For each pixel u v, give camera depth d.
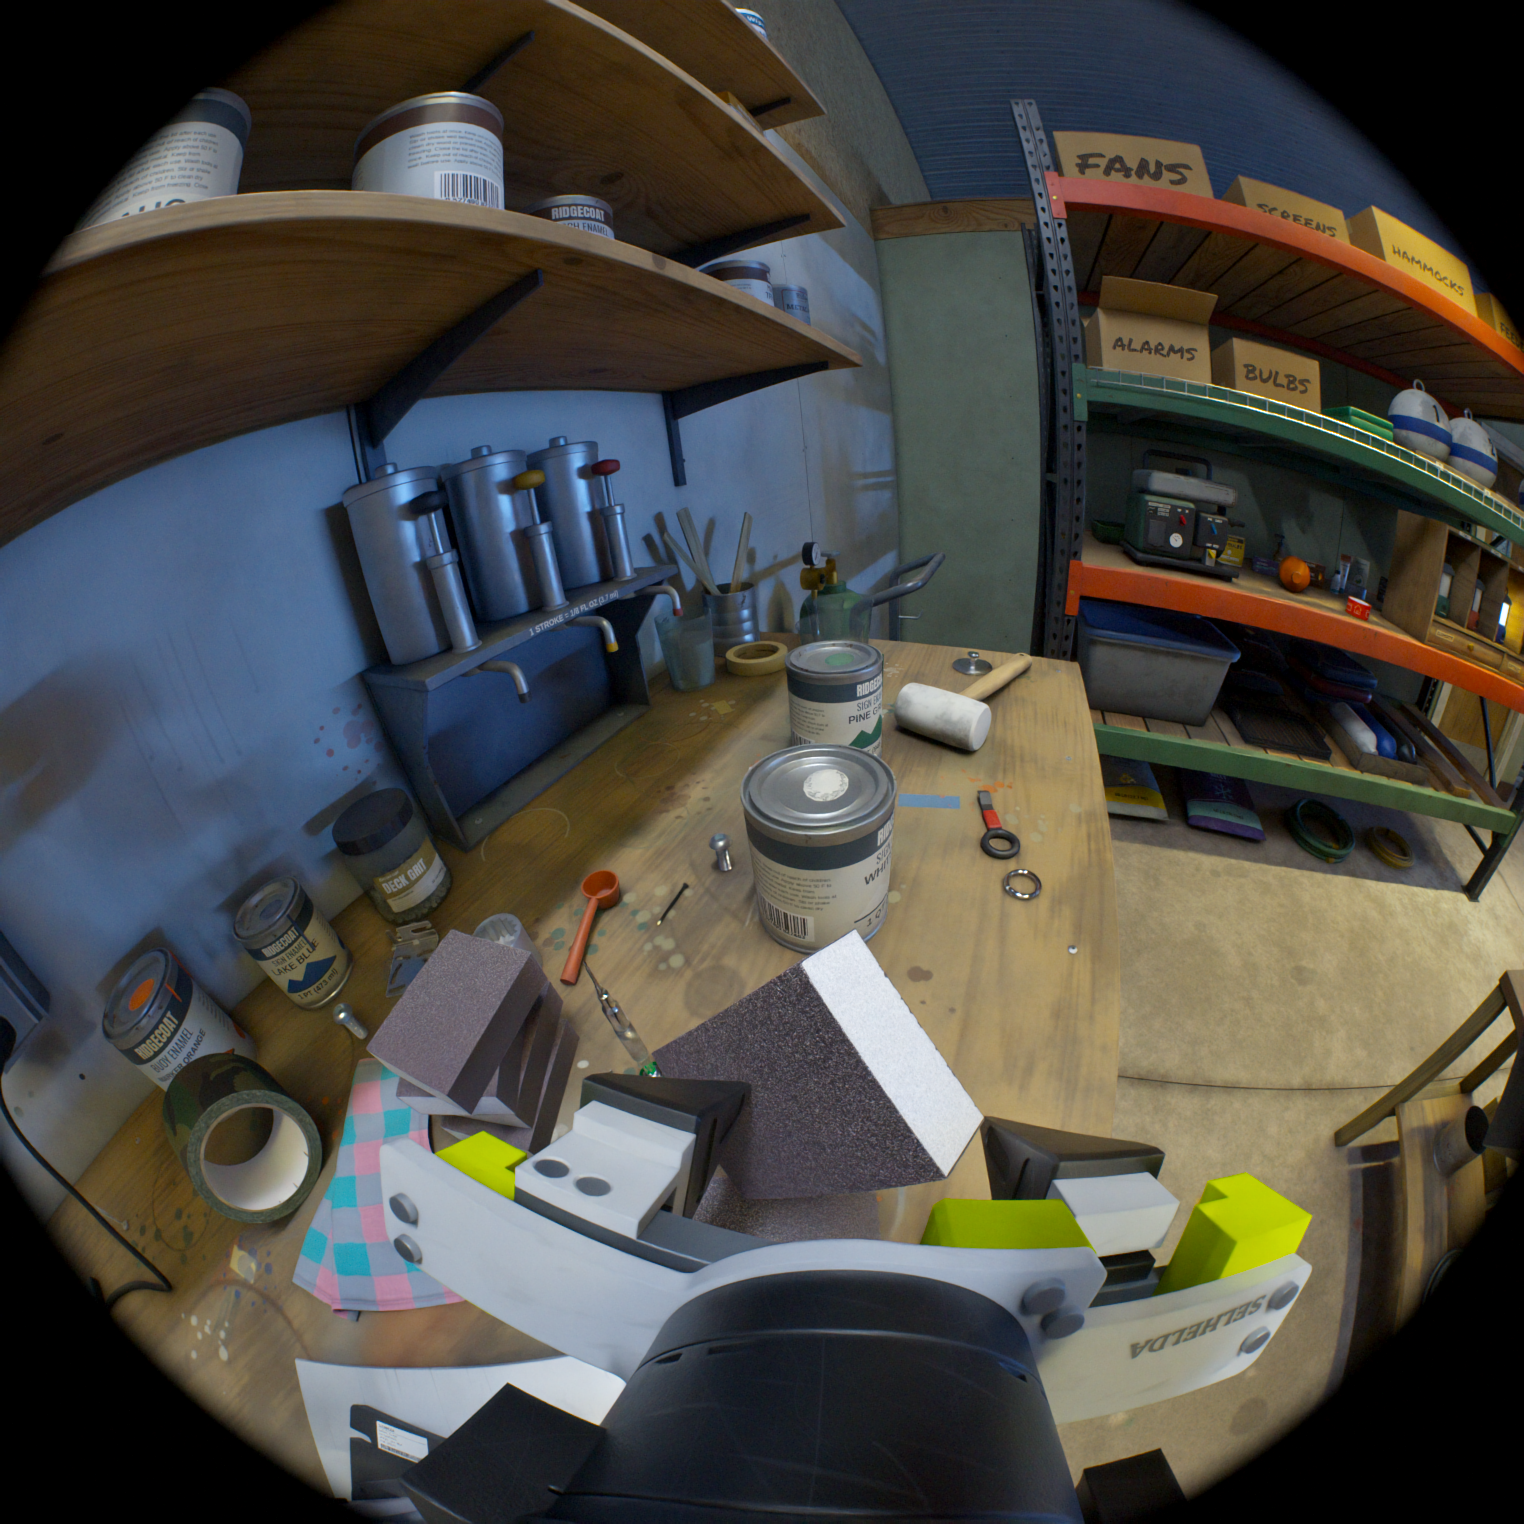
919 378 1.953
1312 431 0.635
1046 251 0.768
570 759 0.655
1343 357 0.741
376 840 0.371
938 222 1.441
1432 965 0.596
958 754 0.580
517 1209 0.052
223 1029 0.229
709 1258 0.051
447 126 0.103
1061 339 1.547
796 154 0.904
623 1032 0.244
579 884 0.457
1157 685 1.344
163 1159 0.128
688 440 0.856
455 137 0.112
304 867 0.391
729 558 1.060
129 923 0.202
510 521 0.459
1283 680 1.561
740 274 0.486
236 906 0.316
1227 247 0.567
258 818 0.342
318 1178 0.184
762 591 1.218
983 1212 0.051
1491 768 0.602
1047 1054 0.263
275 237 0.072
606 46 0.121
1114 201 0.579
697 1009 0.334
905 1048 0.115
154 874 0.234
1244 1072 0.745
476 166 0.135
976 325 1.688
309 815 0.396
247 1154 0.176
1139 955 1.159
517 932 0.350
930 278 1.638
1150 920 1.251
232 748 0.312
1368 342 0.532
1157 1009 0.999
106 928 0.177
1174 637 1.274
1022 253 1.379
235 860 0.318
